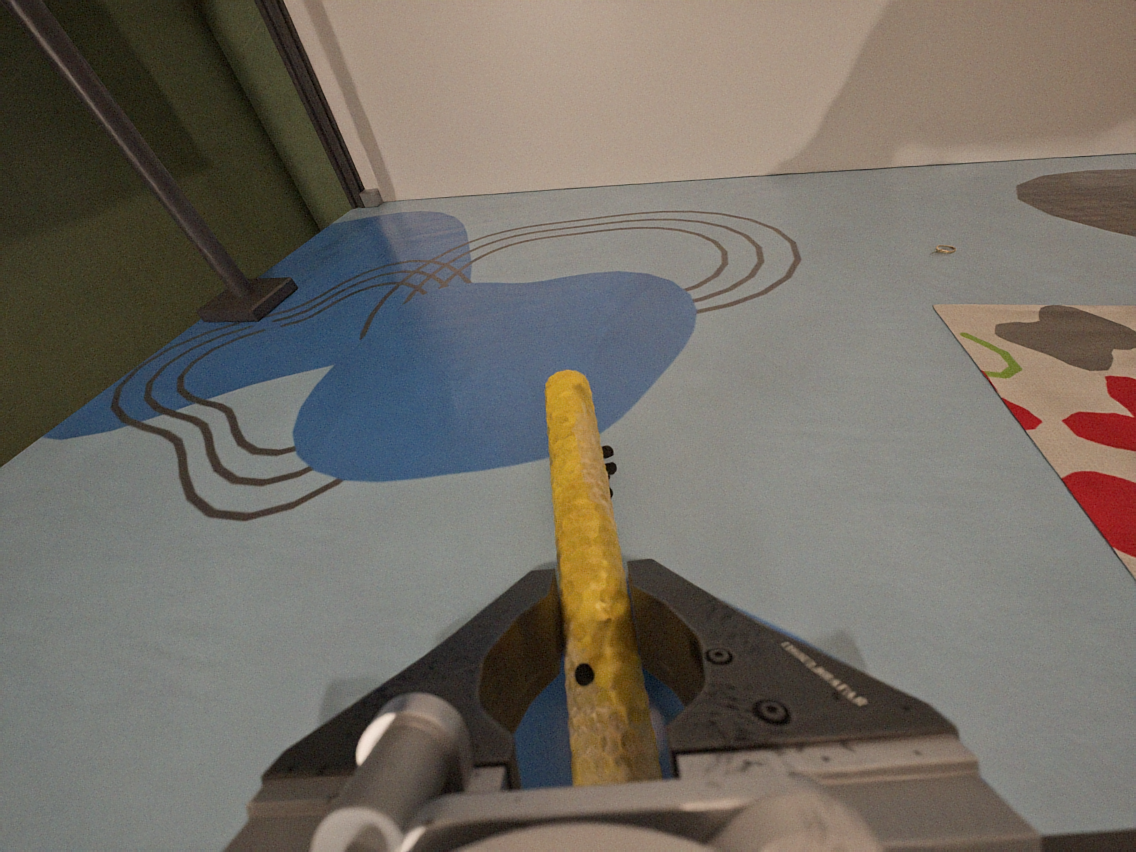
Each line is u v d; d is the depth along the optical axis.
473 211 0.473
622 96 0.416
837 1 0.343
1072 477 0.165
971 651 0.130
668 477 0.189
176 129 0.501
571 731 0.112
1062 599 0.137
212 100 0.538
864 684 0.067
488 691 0.090
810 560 0.156
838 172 0.430
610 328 0.278
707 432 0.205
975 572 0.146
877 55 0.363
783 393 0.218
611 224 0.401
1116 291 0.245
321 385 0.270
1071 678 0.122
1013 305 0.245
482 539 0.178
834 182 0.413
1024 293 0.254
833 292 0.278
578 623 0.125
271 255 0.637
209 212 0.545
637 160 0.456
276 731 0.136
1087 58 0.343
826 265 0.303
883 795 0.052
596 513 0.148
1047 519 0.156
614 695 0.110
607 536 0.144
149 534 0.200
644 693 0.117
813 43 0.364
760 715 0.064
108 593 0.180
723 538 0.166
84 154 0.422
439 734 0.057
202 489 0.217
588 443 0.171
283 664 0.151
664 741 0.123
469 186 0.507
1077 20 0.328
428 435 0.226
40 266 0.398
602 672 0.114
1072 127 0.376
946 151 0.405
